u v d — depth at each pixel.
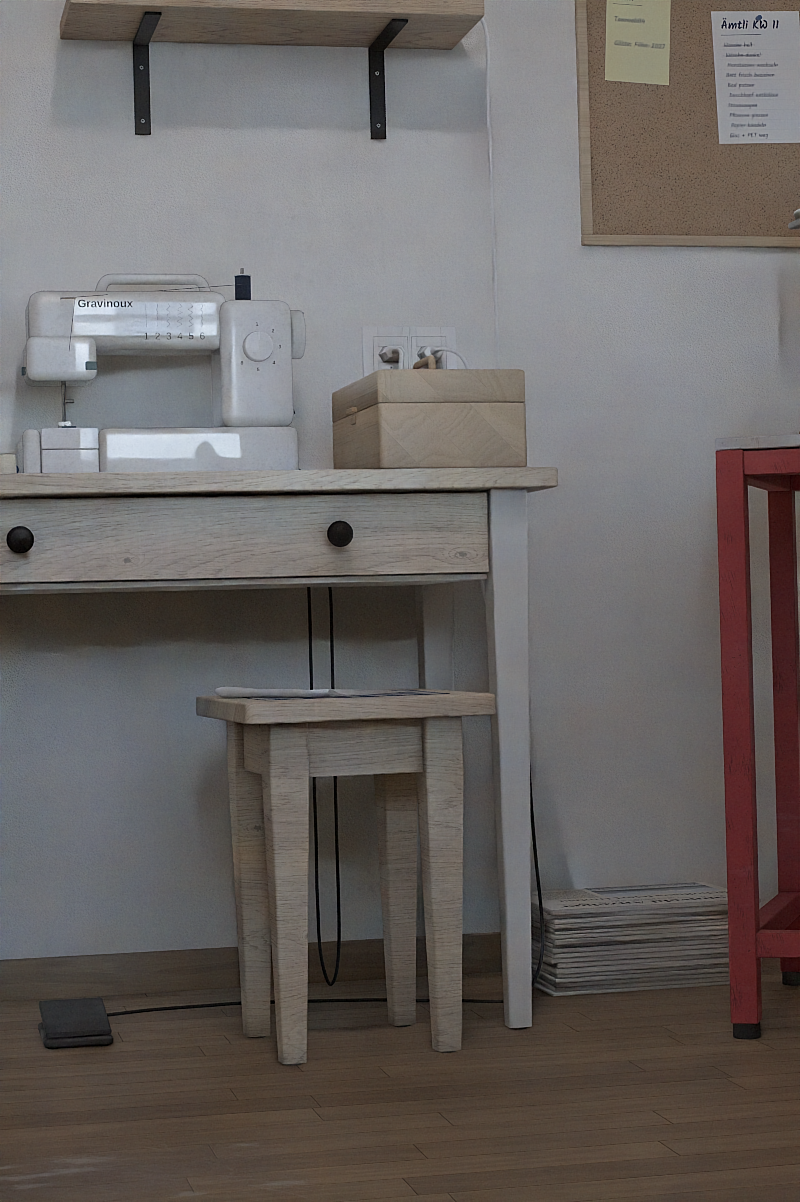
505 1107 2.567
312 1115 2.551
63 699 3.421
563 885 3.581
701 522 3.636
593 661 3.595
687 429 3.633
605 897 3.430
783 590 3.341
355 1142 2.414
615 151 3.605
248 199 3.489
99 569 2.934
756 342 3.659
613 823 3.599
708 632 3.636
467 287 3.560
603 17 3.603
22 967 3.391
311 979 3.483
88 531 2.932
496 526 3.038
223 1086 2.724
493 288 3.453
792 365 3.671
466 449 3.010
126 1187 2.245
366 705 2.824
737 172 3.647
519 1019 3.046
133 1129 2.503
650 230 3.615
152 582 2.970
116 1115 2.577
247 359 3.298
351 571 3.004
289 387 3.314
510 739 3.042
